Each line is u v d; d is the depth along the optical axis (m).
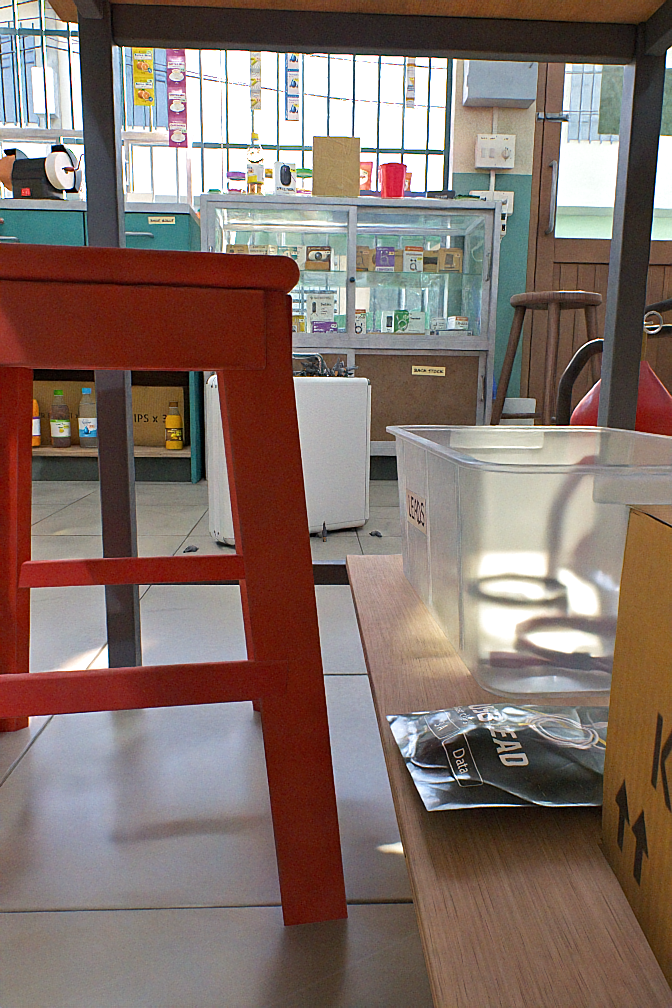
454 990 0.234
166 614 1.134
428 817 0.326
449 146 2.968
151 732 0.761
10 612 0.722
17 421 0.675
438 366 2.571
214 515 1.582
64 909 0.509
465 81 2.811
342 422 1.686
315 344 2.510
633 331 0.776
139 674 0.459
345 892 0.528
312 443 1.643
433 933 0.258
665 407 0.894
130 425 0.785
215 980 0.449
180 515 1.931
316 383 1.623
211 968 0.458
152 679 0.461
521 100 2.801
